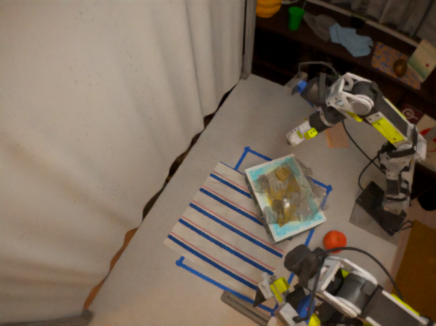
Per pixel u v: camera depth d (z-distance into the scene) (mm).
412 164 1015
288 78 1642
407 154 566
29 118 368
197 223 943
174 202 982
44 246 527
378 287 381
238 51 1057
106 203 684
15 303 483
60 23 337
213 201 978
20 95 339
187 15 635
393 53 1155
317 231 913
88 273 735
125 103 598
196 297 828
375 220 895
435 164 1279
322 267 459
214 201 978
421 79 1057
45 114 405
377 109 527
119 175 723
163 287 844
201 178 1022
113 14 440
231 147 1078
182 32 652
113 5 427
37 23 304
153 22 539
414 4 1051
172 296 830
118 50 503
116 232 854
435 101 1018
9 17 260
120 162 694
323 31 1223
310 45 1193
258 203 891
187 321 792
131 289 841
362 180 987
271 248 894
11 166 382
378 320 366
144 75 627
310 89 596
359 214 917
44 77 367
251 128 1116
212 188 1001
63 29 348
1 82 296
